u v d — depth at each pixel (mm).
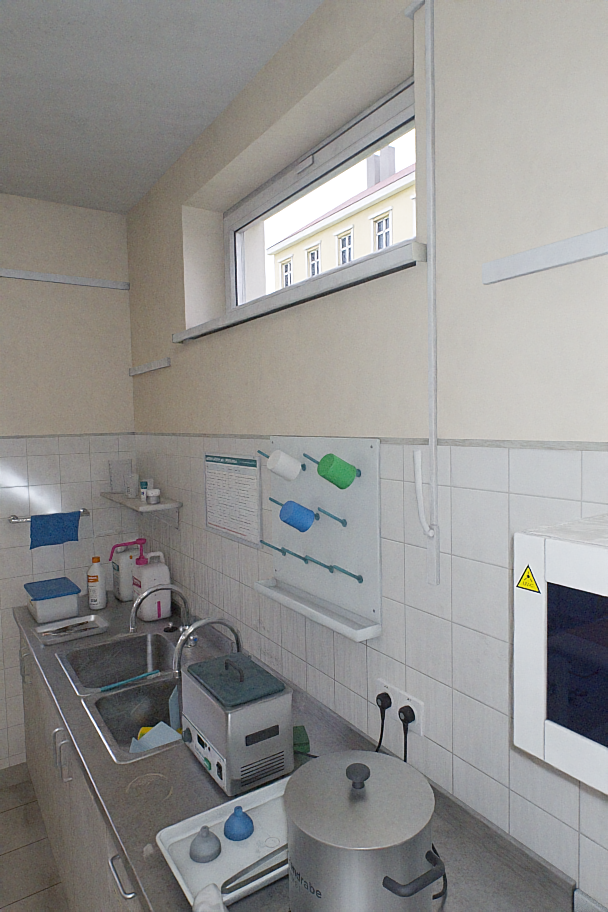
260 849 1205
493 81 1105
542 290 1040
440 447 1267
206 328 2170
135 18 1590
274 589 1859
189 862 1174
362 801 938
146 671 2450
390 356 1389
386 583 1443
